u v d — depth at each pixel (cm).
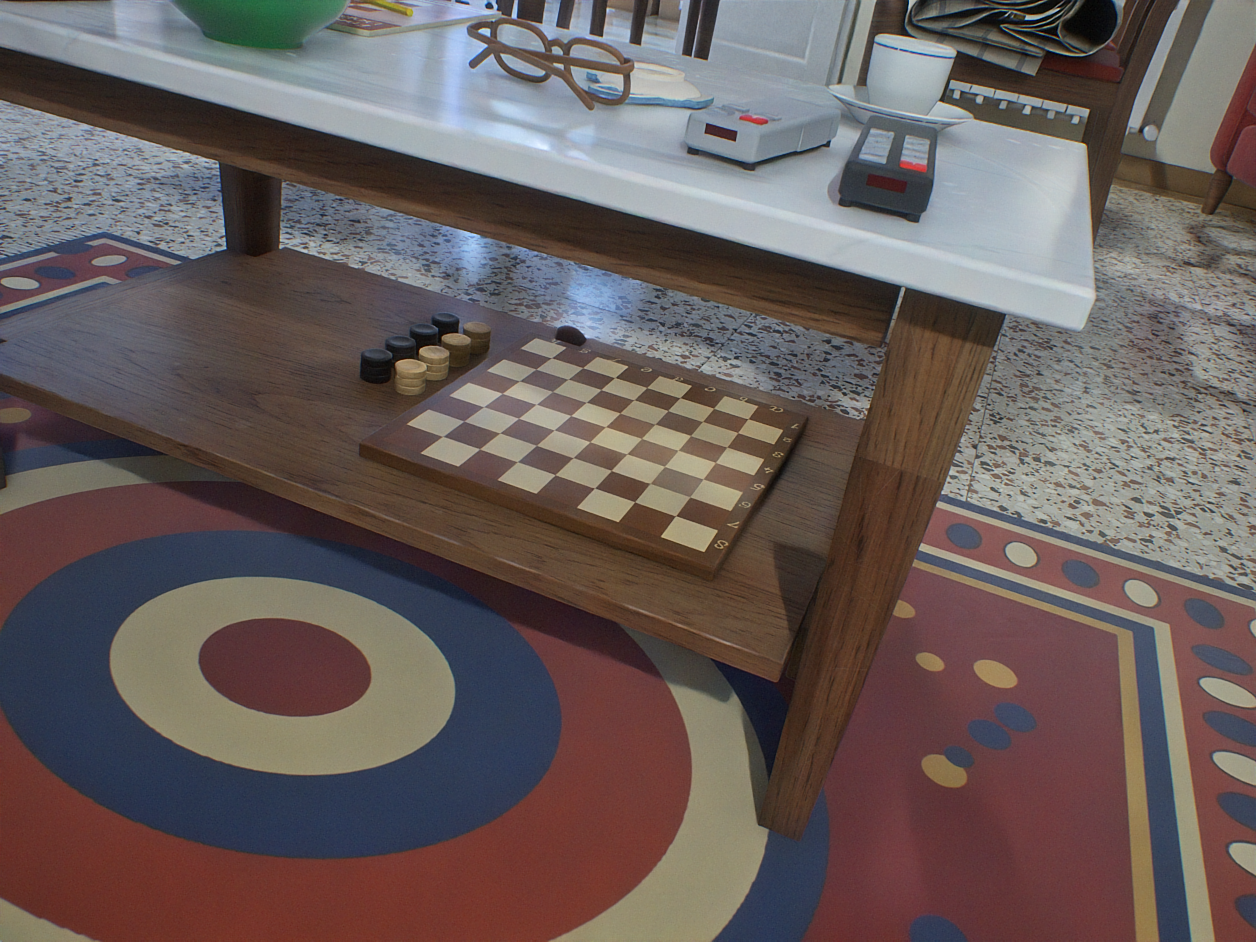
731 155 56.9
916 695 89.3
